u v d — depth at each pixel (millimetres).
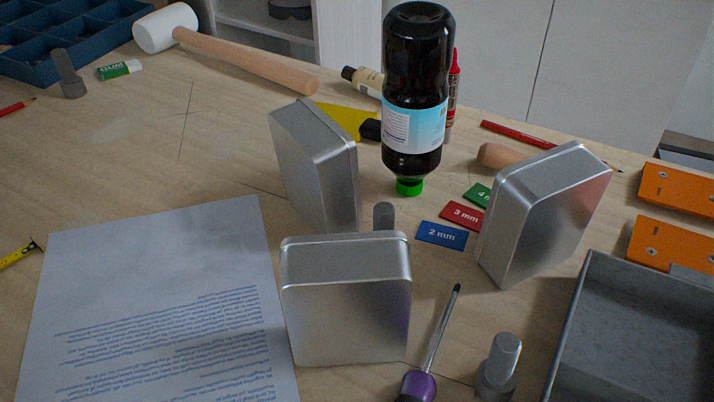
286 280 353
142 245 537
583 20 1513
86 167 633
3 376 436
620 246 529
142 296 491
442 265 514
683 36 1413
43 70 755
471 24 1688
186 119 704
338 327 392
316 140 463
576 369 395
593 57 1562
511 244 444
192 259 523
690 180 578
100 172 626
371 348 419
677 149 1891
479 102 1846
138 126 694
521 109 1782
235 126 690
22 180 618
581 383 402
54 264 521
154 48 817
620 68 1542
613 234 541
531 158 437
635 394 380
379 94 710
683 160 1846
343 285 353
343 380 428
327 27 1491
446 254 524
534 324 464
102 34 823
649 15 1423
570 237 483
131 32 870
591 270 486
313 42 1492
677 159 1851
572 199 432
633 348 442
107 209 579
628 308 471
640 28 1453
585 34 1534
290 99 736
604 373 426
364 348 418
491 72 1754
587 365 431
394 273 355
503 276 472
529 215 414
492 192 442
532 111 1766
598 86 1606
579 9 1501
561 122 1738
